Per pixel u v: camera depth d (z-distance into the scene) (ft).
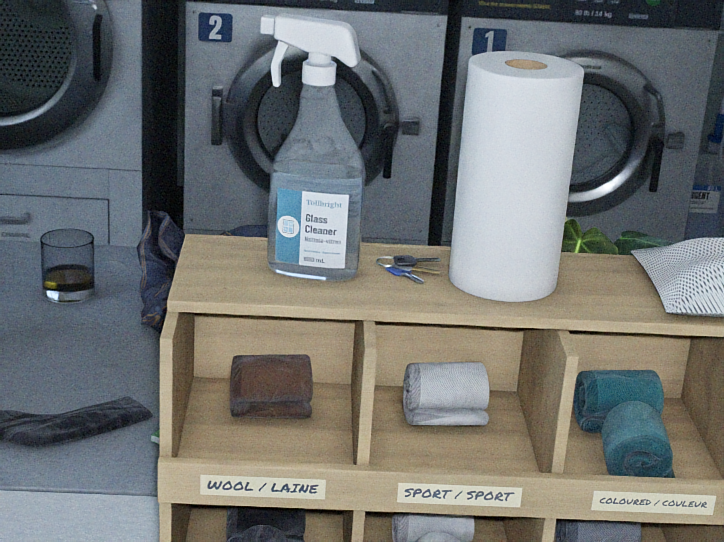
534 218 4.166
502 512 4.171
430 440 4.521
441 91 13.670
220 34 12.141
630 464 4.254
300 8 12.065
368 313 4.151
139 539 4.904
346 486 4.122
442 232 12.956
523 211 4.149
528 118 4.030
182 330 4.284
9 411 5.622
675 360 4.869
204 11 12.057
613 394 4.575
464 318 4.165
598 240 5.743
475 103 4.107
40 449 5.455
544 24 12.170
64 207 12.407
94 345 6.378
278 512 4.752
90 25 11.616
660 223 12.964
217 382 4.821
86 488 5.203
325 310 4.144
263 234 7.128
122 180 12.329
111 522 4.996
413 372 4.585
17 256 7.348
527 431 4.621
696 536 4.651
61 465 5.350
